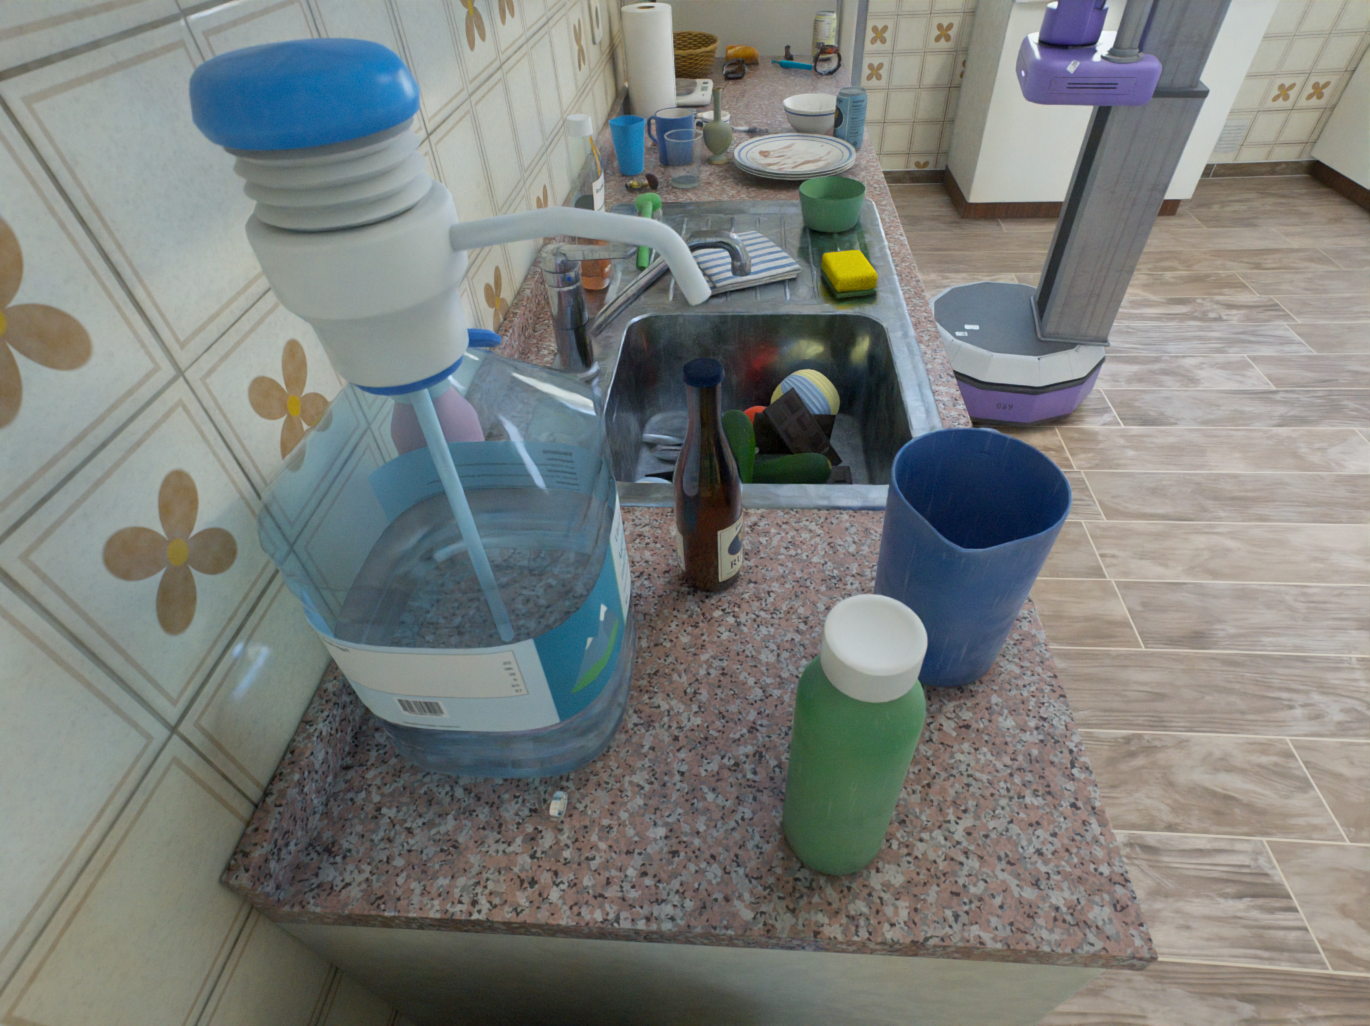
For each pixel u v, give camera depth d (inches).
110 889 15.24
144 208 15.76
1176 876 52.24
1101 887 19.03
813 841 18.44
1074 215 79.06
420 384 14.93
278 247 12.22
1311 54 131.57
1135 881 52.10
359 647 16.89
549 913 19.14
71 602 14.21
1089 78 65.02
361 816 21.25
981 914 18.68
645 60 65.49
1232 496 80.10
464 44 32.84
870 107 141.47
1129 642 66.79
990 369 84.66
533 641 16.79
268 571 19.97
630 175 59.05
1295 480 81.55
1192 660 65.14
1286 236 125.95
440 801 21.48
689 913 19.00
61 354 13.94
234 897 18.88
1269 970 47.99
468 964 22.42
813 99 65.12
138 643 15.76
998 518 23.14
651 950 20.18
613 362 38.32
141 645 15.84
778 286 44.31
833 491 30.38
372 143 11.75
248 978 19.50
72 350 14.16
